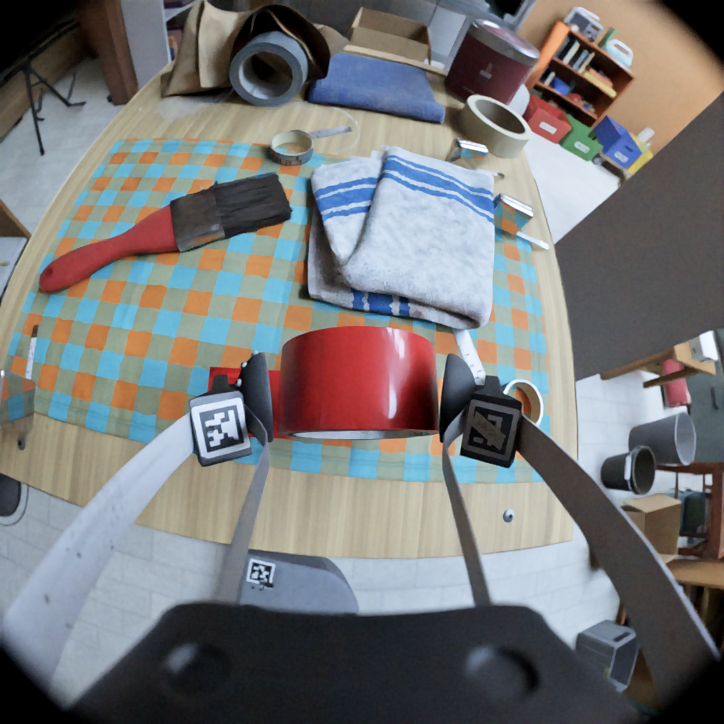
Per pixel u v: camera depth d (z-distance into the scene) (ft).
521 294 0.930
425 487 0.705
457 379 0.414
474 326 0.794
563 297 0.988
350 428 0.427
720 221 1.281
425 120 1.107
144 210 0.739
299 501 0.639
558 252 2.912
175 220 0.690
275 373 0.699
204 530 0.574
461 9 2.803
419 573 2.864
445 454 0.273
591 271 2.577
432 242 0.787
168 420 0.618
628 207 2.009
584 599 3.097
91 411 0.574
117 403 0.597
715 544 2.317
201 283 0.720
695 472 3.012
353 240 0.761
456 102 1.244
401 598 2.748
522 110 5.505
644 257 2.002
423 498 0.696
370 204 0.811
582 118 6.199
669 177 1.558
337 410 0.436
